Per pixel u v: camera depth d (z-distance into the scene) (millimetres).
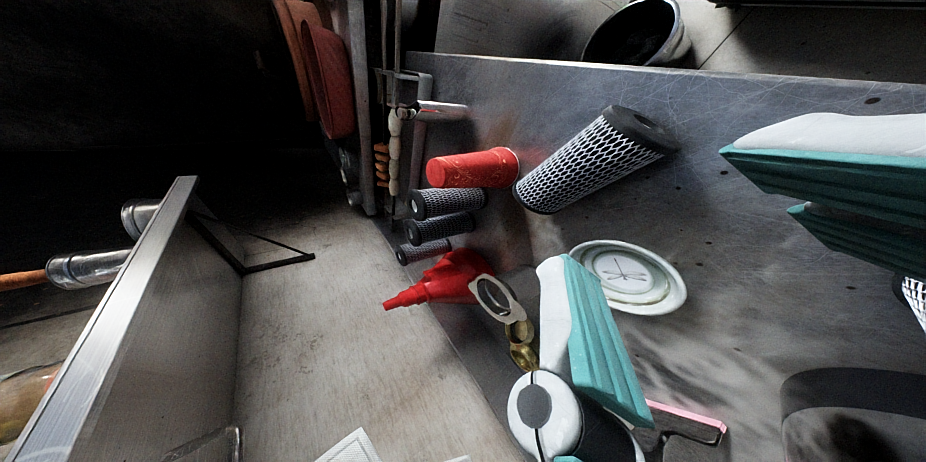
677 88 161
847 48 479
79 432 148
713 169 158
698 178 165
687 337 199
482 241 420
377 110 695
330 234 711
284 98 1084
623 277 221
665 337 213
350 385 391
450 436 356
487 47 560
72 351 182
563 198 208
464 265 419
